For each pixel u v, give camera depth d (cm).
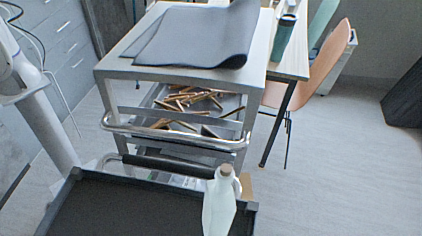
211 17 53.9
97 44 198.4
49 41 152.9
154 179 96.3
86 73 200.5
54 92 170.8
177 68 42.0
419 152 173.7
